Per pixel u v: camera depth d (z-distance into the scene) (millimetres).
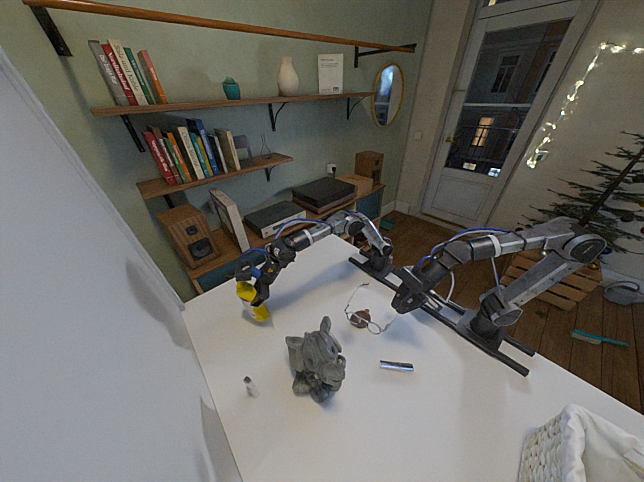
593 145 1693
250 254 1285
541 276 553
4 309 165
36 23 746
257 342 756
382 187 1997
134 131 1021
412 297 568
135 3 870
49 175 369
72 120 888
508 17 1844
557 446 406
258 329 797
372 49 1778
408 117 2571
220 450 457
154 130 917
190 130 1128
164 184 1075
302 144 1707
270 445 534
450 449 517
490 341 699
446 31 2039
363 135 2157
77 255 315
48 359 178
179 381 441
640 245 1734
